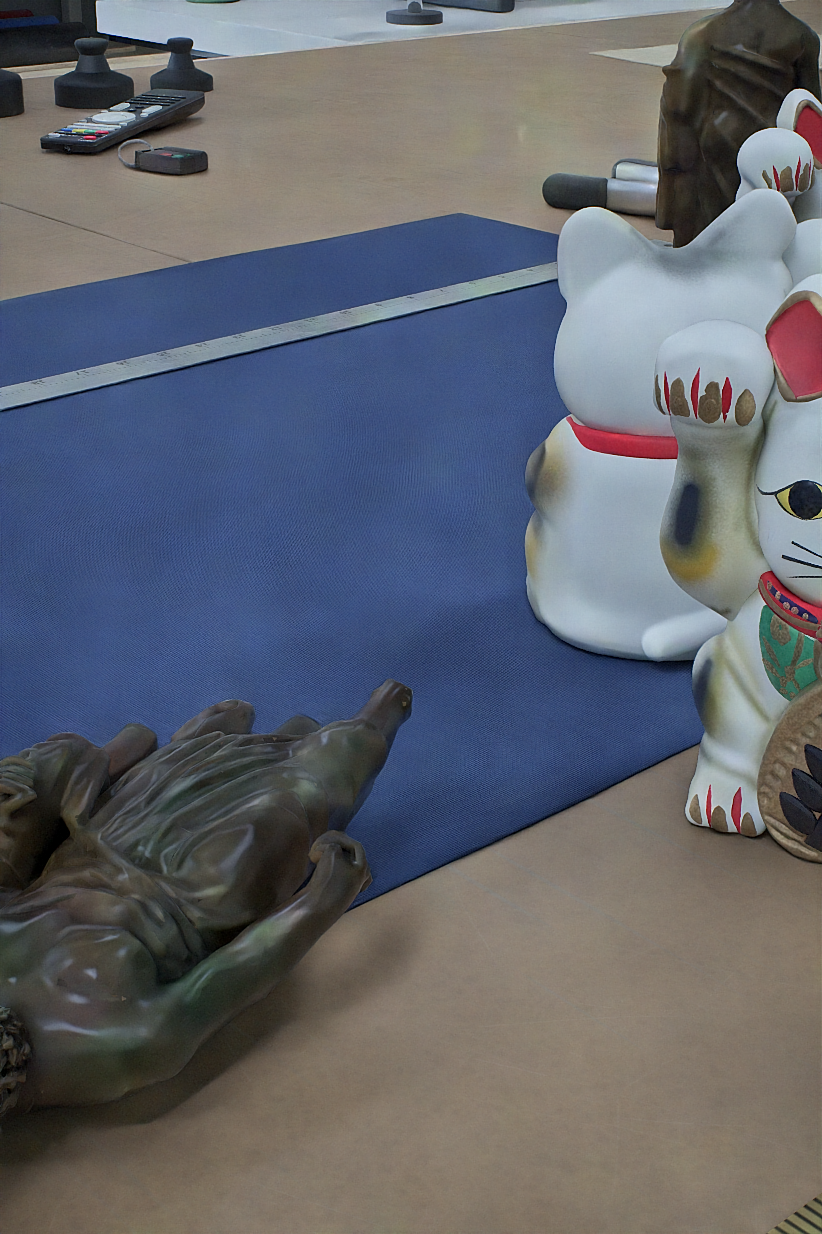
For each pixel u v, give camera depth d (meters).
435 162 1.451
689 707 0.593
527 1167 0.397
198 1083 0.422
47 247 1.176
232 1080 0.423
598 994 0.454
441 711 0.589
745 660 0.523
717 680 0.524
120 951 0.404
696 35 0.995
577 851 0.515
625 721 0.583
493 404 0.883
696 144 1.019
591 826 0.527
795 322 0.491
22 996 0.399
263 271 1.117
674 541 0.520
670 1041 0.437
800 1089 0.421
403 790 0.542
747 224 0.590
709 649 0.531
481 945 0.473
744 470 0.508
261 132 1.569
